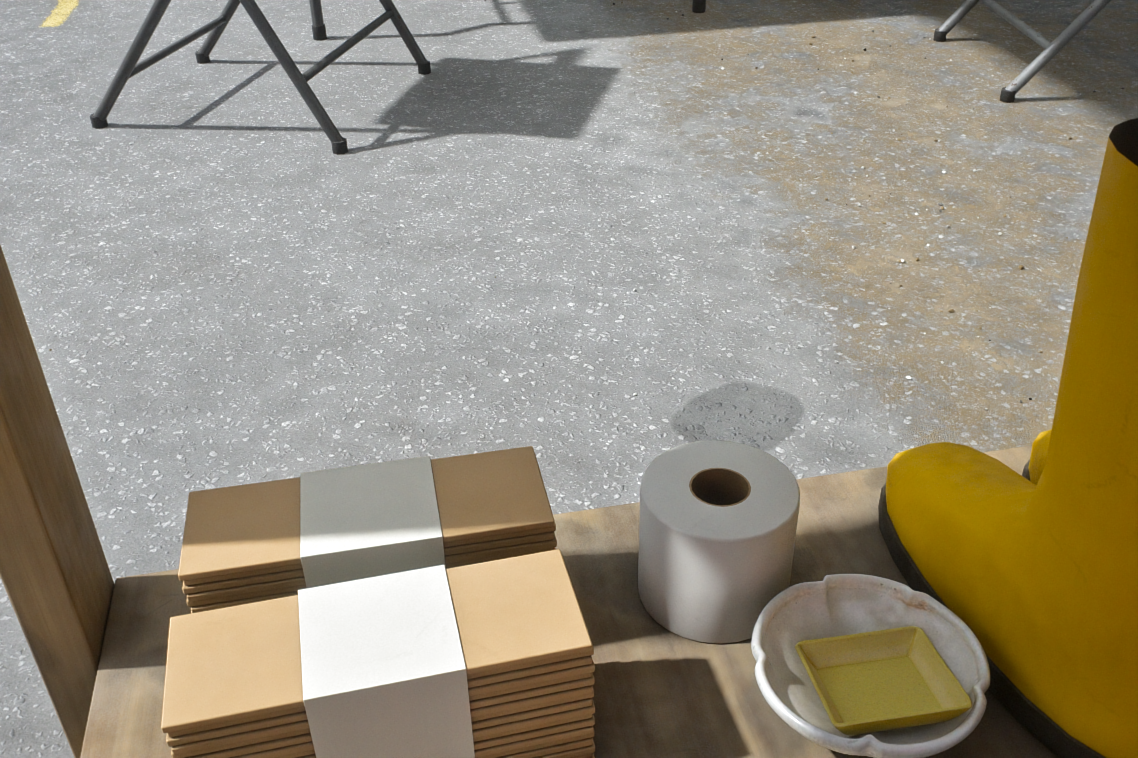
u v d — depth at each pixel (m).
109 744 0.718
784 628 0.741
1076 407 0.604
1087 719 0.668
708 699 0.742
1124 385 0.562
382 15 2.176
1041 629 0.678
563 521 0.893
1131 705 0.642
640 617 0.805
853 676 0.717
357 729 0.630
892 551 0.843
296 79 1.864
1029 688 0.703
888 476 0.857
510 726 0.660
